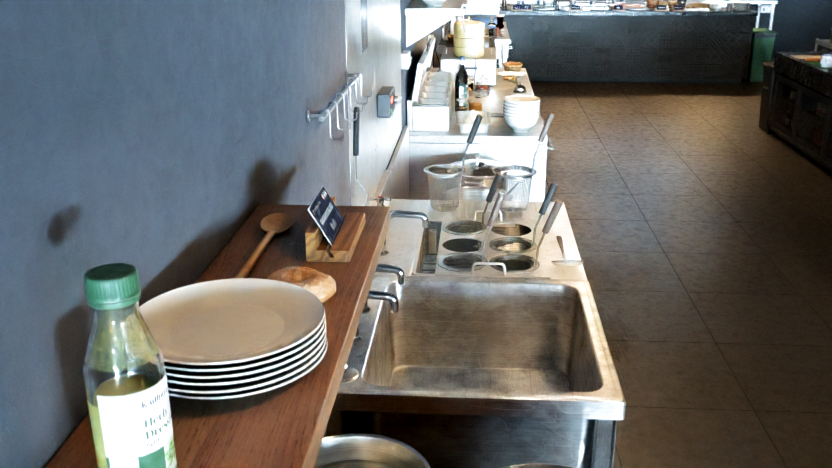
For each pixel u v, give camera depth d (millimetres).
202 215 1118
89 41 784
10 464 663
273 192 1507
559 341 2544
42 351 709
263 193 1436
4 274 650
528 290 2505
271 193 1492
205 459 720
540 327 2537
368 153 2796
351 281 1086
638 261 4978
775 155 7305
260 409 796
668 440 3227
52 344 726
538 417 1895
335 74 2133
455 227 3073
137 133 899
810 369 3742
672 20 10525
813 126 6996
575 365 2408
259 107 1399
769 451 3154
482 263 2563
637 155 7329
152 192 944
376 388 1928
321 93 1948
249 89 1336
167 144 987
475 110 4692
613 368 2006
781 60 7675
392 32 3488
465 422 1959
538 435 1957
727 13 10420
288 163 1622
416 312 2553
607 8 10559
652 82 10857
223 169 1207
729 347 3944
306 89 1778
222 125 1198
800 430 3286
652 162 7105
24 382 682
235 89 1259
